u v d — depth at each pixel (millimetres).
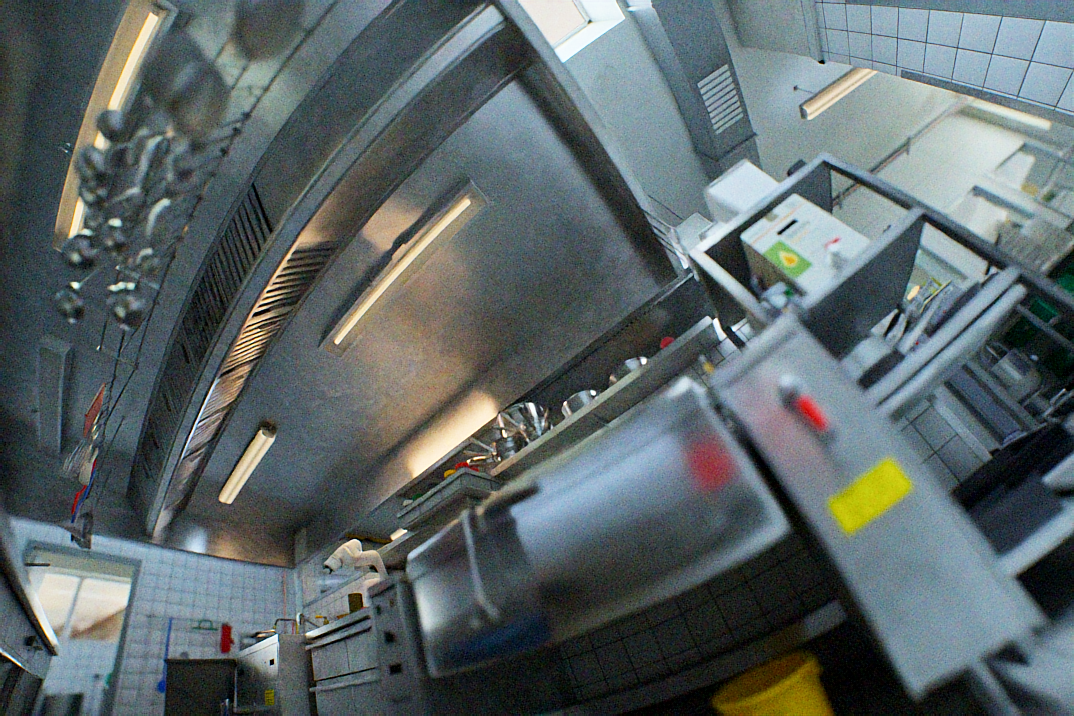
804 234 996
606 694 1211
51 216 906
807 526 661
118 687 1811
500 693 1080
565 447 1967
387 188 1527
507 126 1530
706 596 1298
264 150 1212
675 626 1309
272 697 1322
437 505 1837
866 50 1198
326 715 1286
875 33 1086
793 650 1014
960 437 930
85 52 641
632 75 2020
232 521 3078
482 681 1067
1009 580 316
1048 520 408
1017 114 2121
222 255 1365
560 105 1519
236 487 2573
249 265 1306
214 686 1597
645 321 2957
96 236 1067
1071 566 442
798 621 927
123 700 1781
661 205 2897
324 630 1502
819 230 967
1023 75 675
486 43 1010
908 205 804
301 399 2306
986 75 792
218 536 2858
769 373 720
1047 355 1720
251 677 1531
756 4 1536
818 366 659
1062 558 487
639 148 2457
